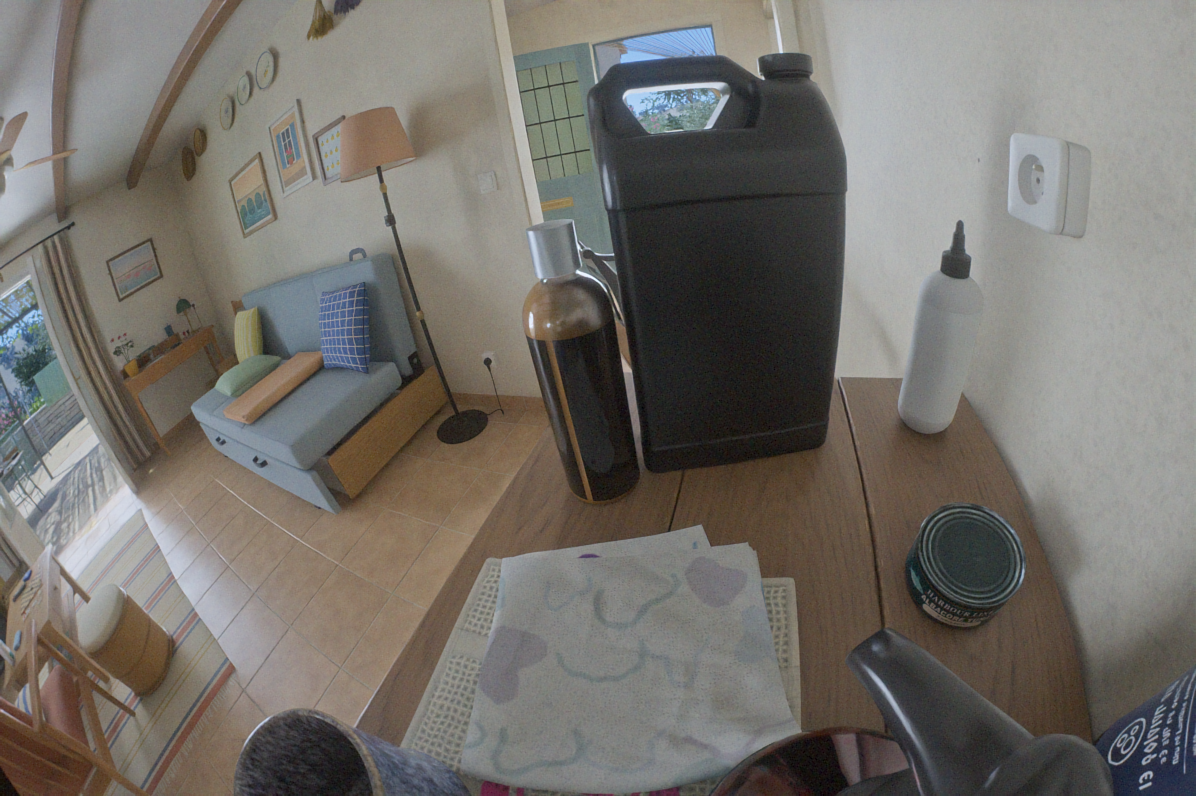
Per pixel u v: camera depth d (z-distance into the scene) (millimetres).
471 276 1754
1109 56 70
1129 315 116
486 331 1887
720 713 163
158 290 2238
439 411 2155
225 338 3047
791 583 231
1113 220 119
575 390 269
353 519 1481
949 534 199
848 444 334
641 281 265
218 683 702
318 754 110
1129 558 92
